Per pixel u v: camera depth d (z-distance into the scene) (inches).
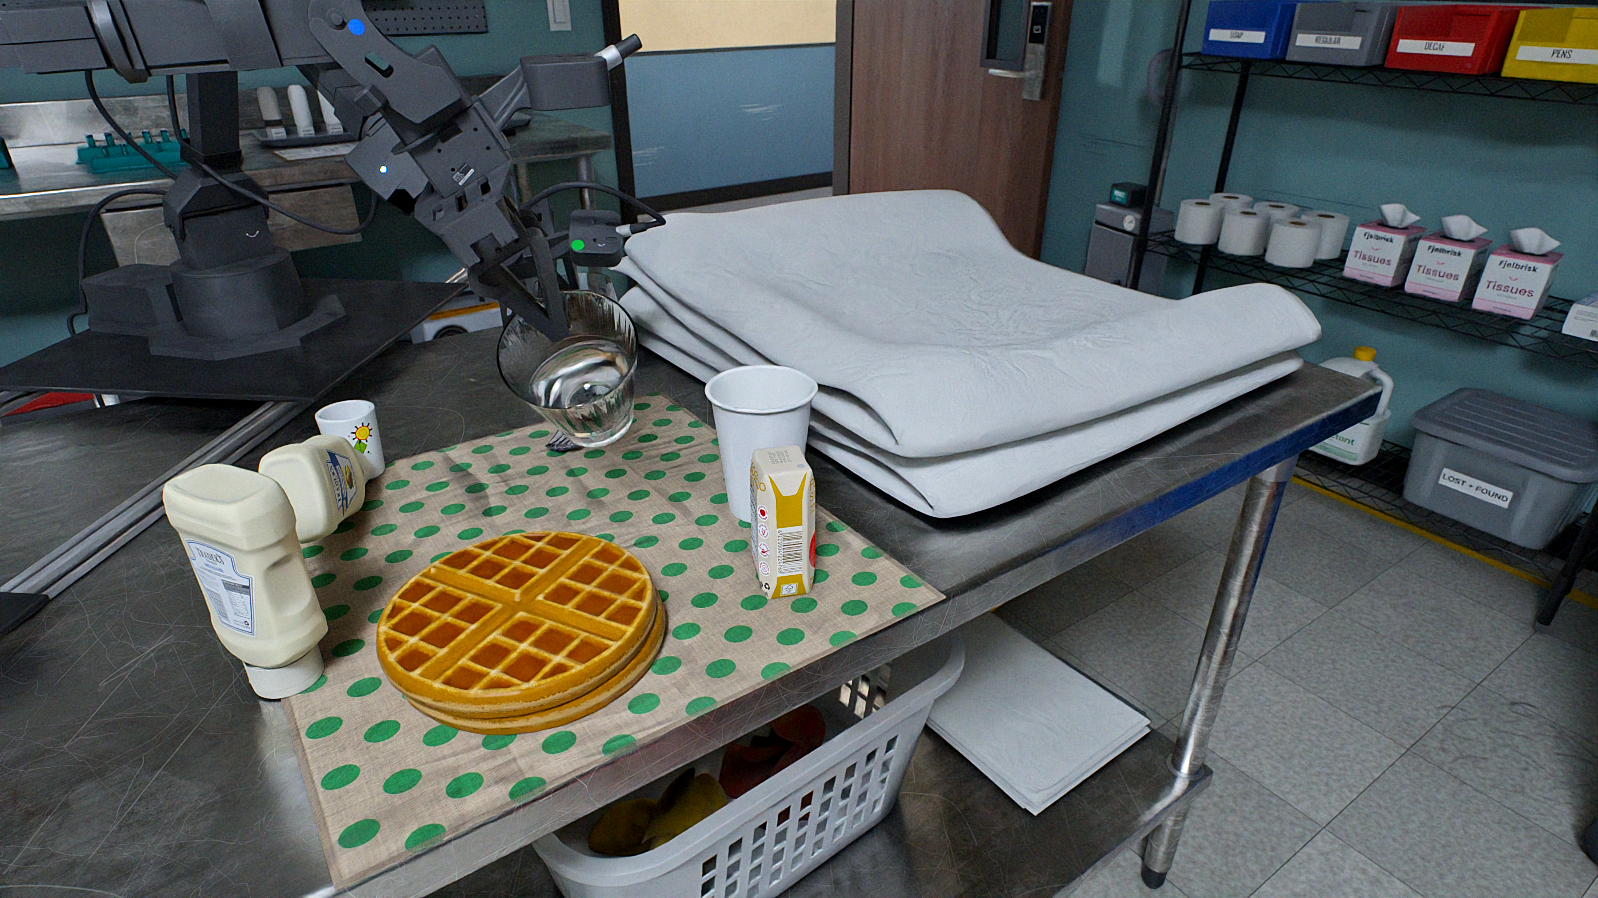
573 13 112.46
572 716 21.48
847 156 147.17
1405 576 85.70
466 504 30.48
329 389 36.66
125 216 73.76
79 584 26.56
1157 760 52.42
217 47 18.02
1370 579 85.27
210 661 23.62
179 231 38.56
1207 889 56.51
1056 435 31.91
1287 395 38.47
